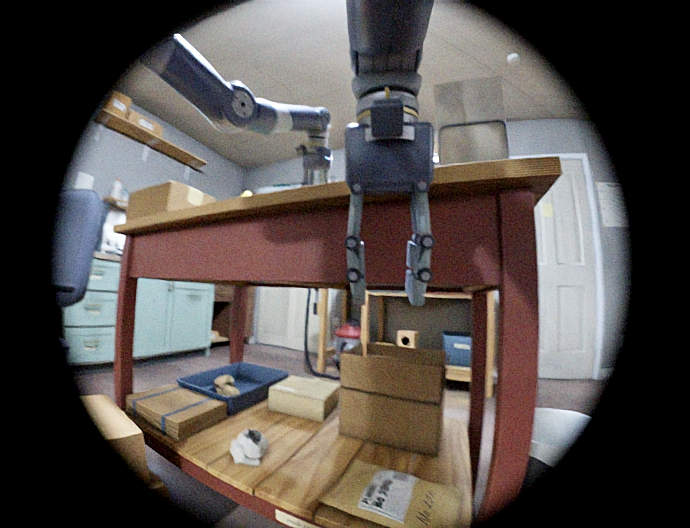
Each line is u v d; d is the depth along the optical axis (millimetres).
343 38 1623
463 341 1816
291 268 471
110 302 1659
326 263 443
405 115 224
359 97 245
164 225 621
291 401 788
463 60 1714
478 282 345
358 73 242
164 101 2201
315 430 697
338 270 432
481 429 710
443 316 2398
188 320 2273
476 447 707
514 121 2314
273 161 3440
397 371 633
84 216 798
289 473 502
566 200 2072
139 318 1858
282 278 477
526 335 303
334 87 2105
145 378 1672
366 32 174
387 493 409
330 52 1747
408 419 611
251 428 680
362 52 205
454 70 1822
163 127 2507
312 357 2712
